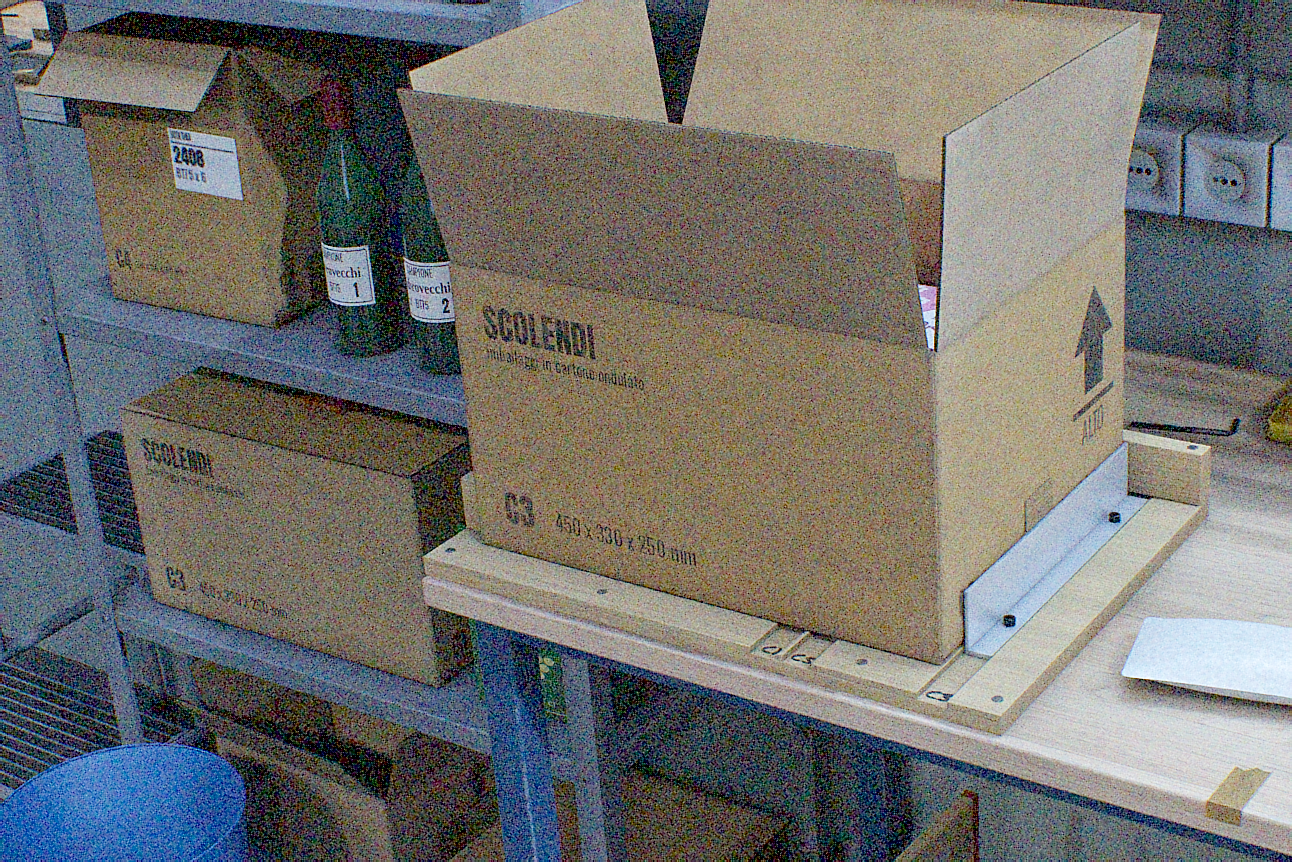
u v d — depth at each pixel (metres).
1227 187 2.152
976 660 1.745
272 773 2.886
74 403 2.695
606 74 2.023
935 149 1.963
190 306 2.549
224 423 2.597
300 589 2.604
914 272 1.585
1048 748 1.647
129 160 2.510
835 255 1.615
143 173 2.506
